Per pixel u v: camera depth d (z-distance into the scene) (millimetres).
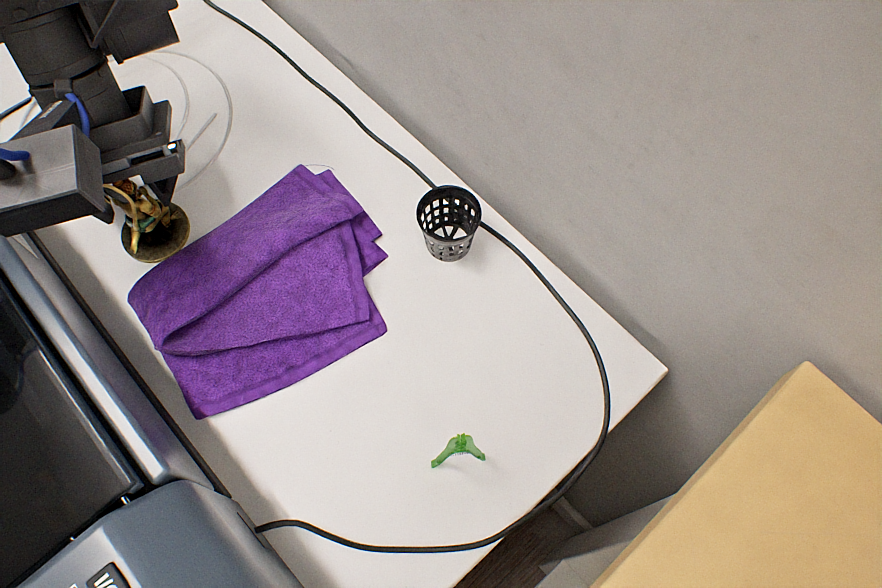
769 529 353
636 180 427
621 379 531
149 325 506
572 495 1096
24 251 465
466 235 529
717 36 307
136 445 383
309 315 535
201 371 521
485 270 570
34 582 336
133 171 500
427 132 622
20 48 437
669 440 651
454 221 584
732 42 303
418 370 536
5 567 342
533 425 517
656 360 537
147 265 574
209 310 522
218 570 356
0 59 670
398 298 560
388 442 513
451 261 571
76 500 356
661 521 357
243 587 356
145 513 360
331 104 640
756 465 366
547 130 468
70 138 390
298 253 545
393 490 499
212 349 514
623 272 514
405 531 487
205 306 517
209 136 627
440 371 535
